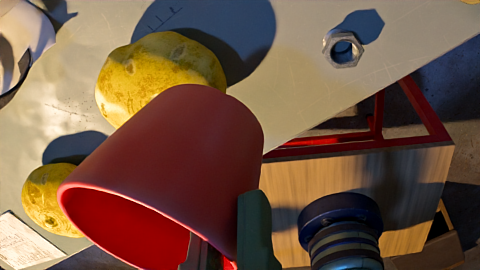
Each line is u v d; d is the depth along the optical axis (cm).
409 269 142.9
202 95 21.3
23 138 47.5
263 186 71.5
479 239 182.7
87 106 43.6
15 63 37.9
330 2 34.1
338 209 68.5
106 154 17.4
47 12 35.4
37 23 35.5
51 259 68.1
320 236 68.5
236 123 20.9
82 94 42.5
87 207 21.7
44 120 45.2
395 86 123.5
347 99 41.3
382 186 70.3
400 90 124.4
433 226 174.0
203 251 16.3
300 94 41.3
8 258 70.6
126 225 24.0
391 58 37.5
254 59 38.8
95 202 22.3
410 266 141.3
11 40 36.8
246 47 37.9
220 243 16.3
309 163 67.2
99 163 16.9
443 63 115.6
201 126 19.4
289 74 39.7
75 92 42.3
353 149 67.0
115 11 35.6
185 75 32.0
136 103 33.3
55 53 38.8
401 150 64.3
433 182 69.1
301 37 36.8
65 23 36.4
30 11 34.9
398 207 74.3
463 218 169.8
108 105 34.4
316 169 68.1
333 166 67.4
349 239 64.7
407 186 70.1
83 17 36.0
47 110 44.2
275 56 38.4
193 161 17.6
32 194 44.3
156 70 31.6
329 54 34.8
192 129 19.0
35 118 45.1
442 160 65.2
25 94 42.6
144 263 23.5
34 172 45.7
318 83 40.2
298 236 74.5
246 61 39.0
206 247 16.4
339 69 38.9
